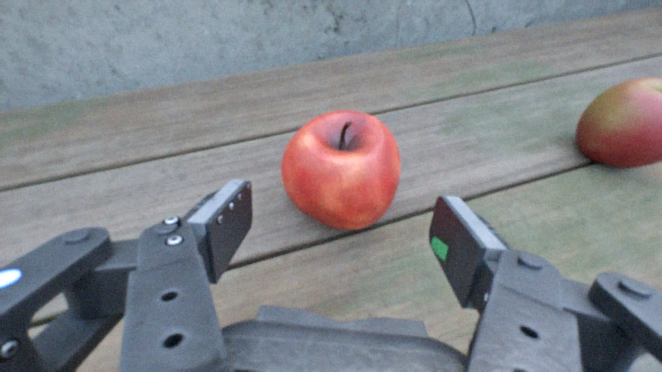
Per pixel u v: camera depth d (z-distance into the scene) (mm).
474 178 207
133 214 186
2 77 262
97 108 255
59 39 254
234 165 213
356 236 177
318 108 257
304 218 185
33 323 148
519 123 246
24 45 249
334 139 157
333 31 324
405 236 177
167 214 186
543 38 347
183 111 253
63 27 248
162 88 276
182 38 283
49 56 261
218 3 269
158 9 259
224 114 251
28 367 51
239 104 260
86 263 61
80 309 66
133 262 66
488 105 262
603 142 196
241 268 164
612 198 196
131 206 190
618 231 180
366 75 292
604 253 171
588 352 62
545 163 217
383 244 173
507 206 192
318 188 142
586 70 307
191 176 206
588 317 60
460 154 222
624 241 176
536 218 186
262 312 51
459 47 331
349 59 312
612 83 286
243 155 220
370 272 162
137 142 228
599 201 195
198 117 248
